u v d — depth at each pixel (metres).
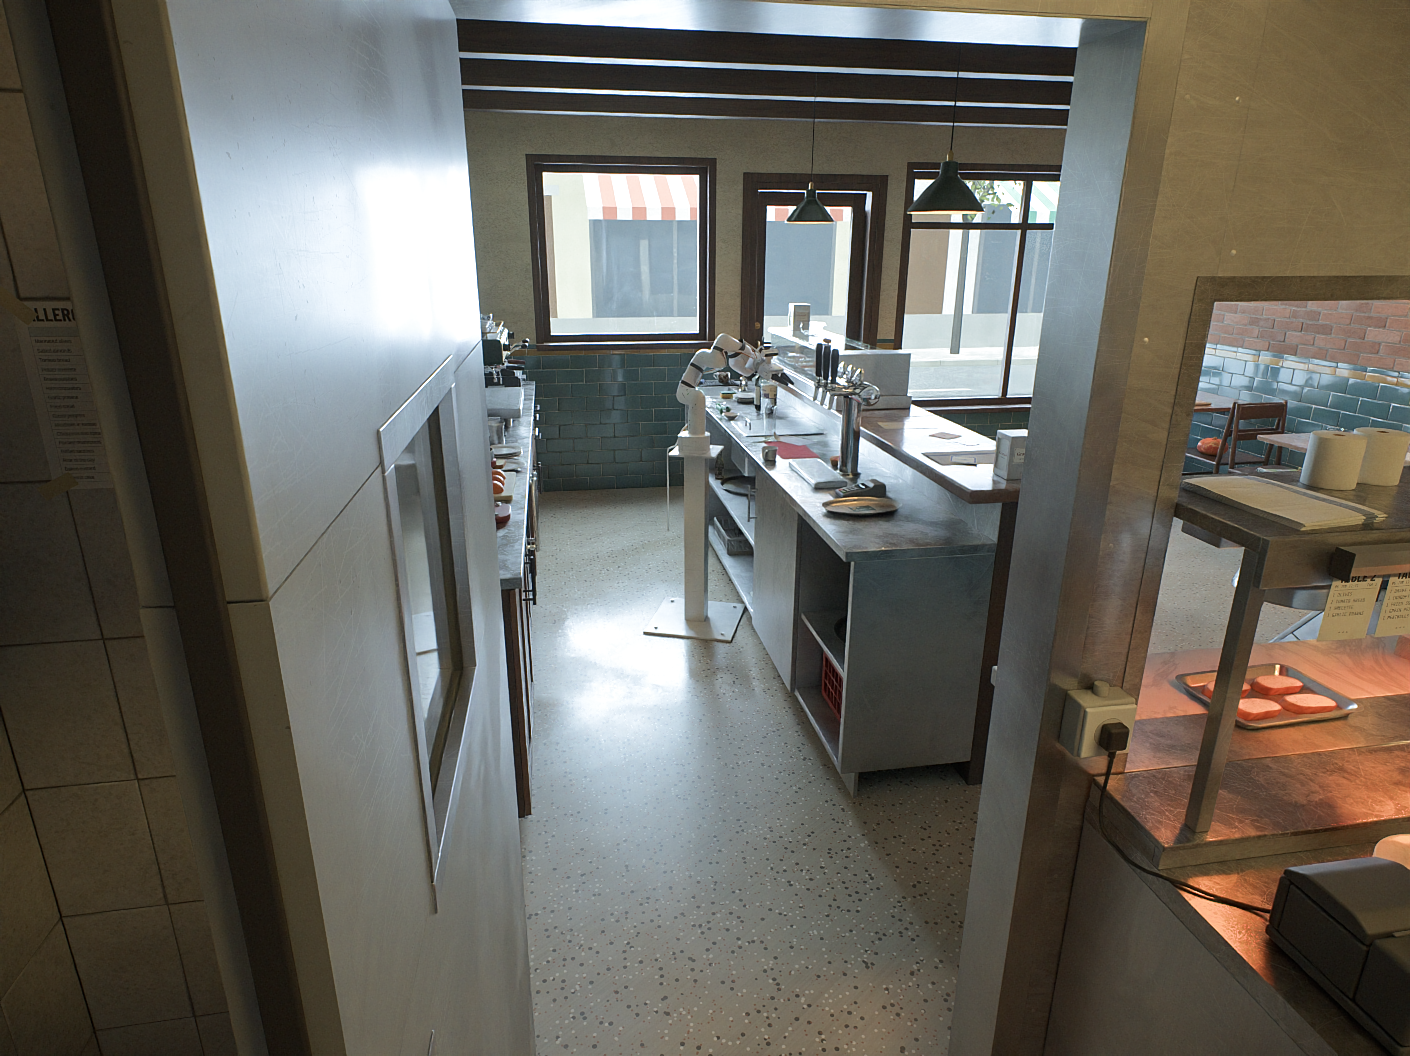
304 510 0.341
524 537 2.699
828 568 3.201
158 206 0.254
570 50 3.649
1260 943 1.115
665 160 5.810
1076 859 1.446
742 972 2.192
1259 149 1.105
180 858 1.156
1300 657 1.792
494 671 1.067
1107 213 1.117
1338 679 1.702
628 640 4.017
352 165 0.449
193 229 0.258
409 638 0.531
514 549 2.587
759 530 3.712
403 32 0.625
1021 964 1.501
